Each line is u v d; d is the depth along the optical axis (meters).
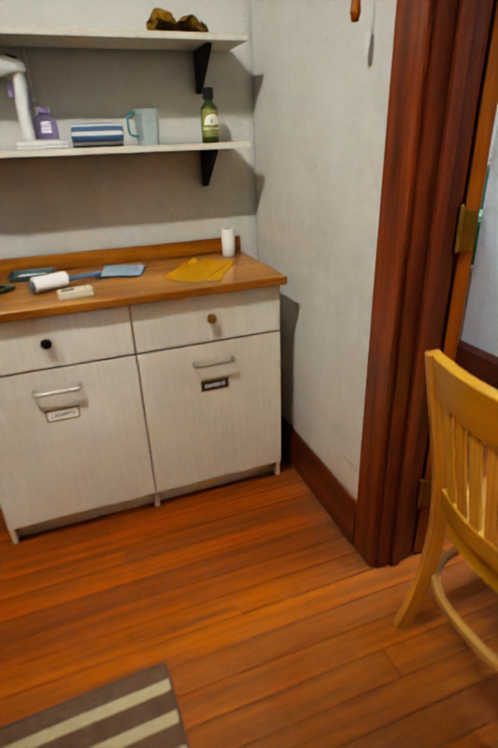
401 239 1.147
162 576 1.603
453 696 1.234
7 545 1.754
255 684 1.276
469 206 1.164
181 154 1.840
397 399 1.329
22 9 1.519
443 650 1.343
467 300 2.990
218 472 1.921
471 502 1.040
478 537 1.050
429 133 1.049
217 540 1.738
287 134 1.636
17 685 1.298
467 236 1.190
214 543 1.725
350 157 1.317
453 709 1.207
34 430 1.589
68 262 1.837
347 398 1.576
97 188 1.787
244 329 1.710
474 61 1.020
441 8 0.953
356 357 1.476
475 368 2.795
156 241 1.935
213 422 1.819
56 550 1.722
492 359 2.674
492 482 0.945
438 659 1.321
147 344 1.607
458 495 1.090
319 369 1.731
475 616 1.433
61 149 1.520
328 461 1.801
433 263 1.175
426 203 1.115
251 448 1.931
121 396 1.648
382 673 1.292
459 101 1.031
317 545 1.700
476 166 1.126
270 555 1.667
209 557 1.669
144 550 1.708
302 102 1.504
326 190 1.464
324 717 1.199
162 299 1.531
